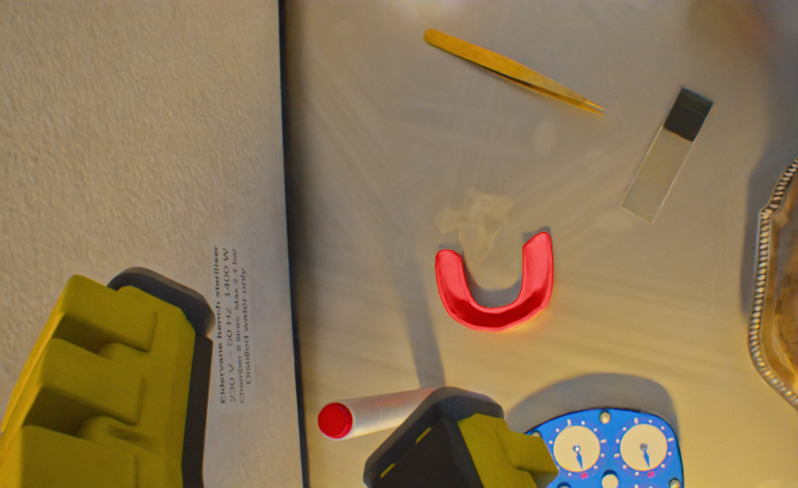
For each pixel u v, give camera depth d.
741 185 0.419
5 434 0.081
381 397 0.350
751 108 0.423
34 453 0.066
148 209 0.335
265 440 0.411
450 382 0.450
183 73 0.374
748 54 0.427
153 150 0.343
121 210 0.315
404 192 0.473
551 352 0.437
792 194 0.386
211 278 0.379
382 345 0.464
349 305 0.473
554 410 0.432
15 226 0.254
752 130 0.421
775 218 0.386
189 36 0.382
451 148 0.469
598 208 0.440
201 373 0.090
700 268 0.420
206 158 0.388
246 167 0.429
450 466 0.109
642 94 0.441
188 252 0.362
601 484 0.398
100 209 0.302
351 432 0.306
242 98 0.432
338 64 0.496
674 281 0.423
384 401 0.347
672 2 0.443
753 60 0.425
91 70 0.304
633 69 0.444
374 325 0.467
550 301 0.441
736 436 0.402
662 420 0.394
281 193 0.468
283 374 0.442
